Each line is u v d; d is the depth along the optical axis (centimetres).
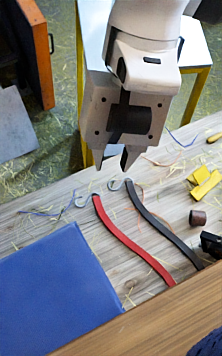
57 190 106.6
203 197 108.1
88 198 105.5
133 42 48.5
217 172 110.1
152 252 100.9
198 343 36.3
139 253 99.9
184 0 47.1
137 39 48.2
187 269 99.5
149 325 41.6
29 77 212.3
